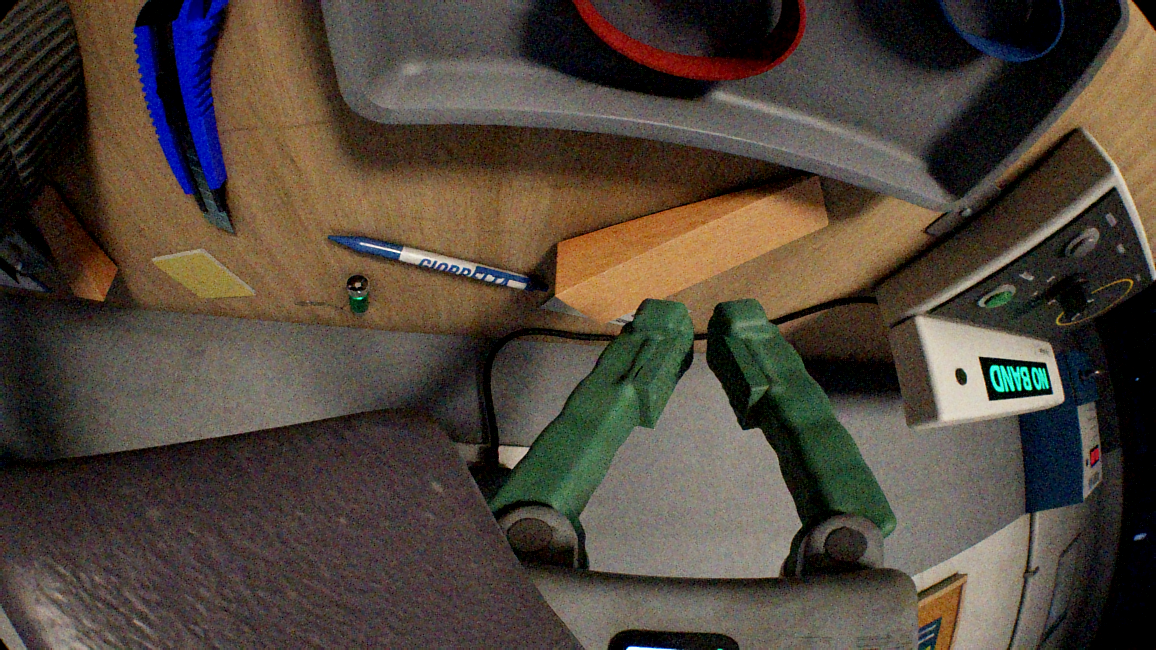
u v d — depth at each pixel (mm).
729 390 130
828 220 204
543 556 77
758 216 188
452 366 372
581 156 173
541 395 375
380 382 353
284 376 335
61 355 260
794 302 305
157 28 60
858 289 279
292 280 276
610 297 230
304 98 127
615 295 229
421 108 114
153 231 194
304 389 335
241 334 341
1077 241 113
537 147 167
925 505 387
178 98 97
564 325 355
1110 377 561
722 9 94
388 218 213
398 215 211
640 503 346
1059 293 161
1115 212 82
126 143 116
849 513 74
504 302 315
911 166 141
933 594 307
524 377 380
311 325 362
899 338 240
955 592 313
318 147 156
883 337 374
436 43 109
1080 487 299
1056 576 344
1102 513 435
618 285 221
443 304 318
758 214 187
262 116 131
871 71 105
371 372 355
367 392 346
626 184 190
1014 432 477
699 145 130
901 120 124
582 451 102
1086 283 138
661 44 111
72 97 61
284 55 103
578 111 119
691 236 195
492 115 119
